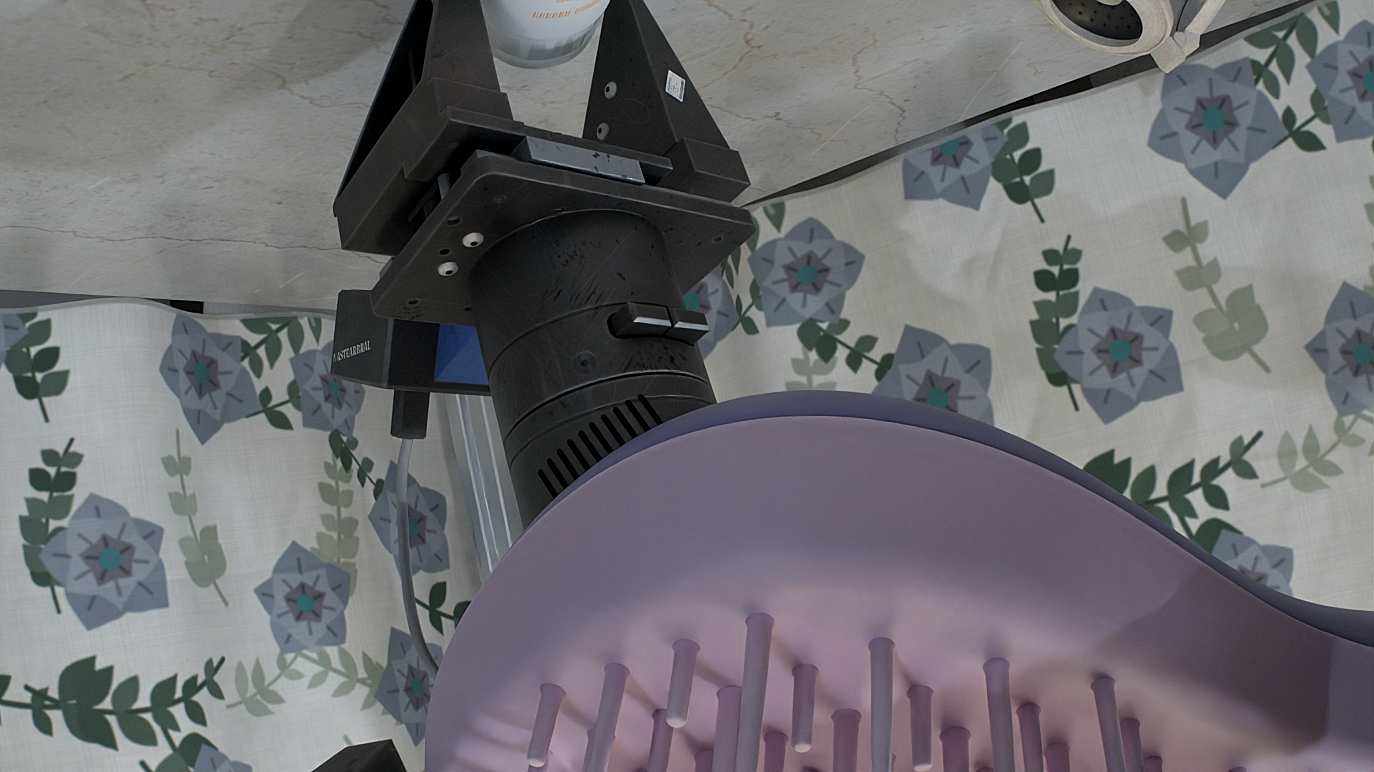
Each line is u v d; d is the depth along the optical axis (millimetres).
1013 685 61
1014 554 59
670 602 60
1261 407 629
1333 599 597
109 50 394
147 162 502
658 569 61
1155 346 664
